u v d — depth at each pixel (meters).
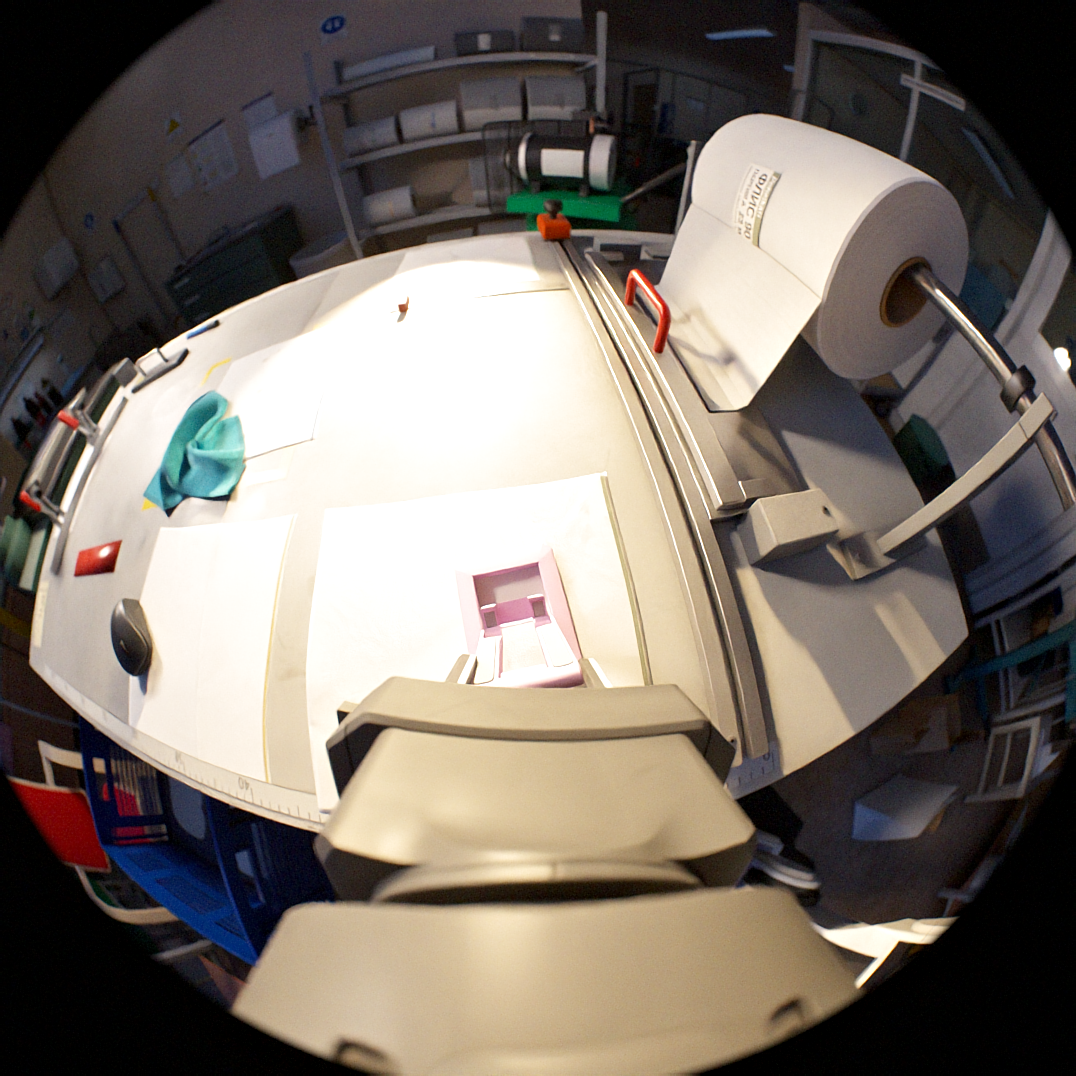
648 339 0.341
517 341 0.388
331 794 0.165
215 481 0.299
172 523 0.279
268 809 0.151
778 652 0.210
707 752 0.074
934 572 0.220
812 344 0.254
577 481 0.286
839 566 0.238
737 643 0.206
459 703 0.084
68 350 0.803
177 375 0.452
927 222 0.094
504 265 0.505
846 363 0.250
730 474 0.253
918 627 0.196
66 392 0.770
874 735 0.697
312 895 0.291
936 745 0.474
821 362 0.383
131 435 0.379
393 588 0.244
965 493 0.131
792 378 0.360
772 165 0.175
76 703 0.135
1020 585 0.498
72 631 0.188
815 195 0.149
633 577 0.246
